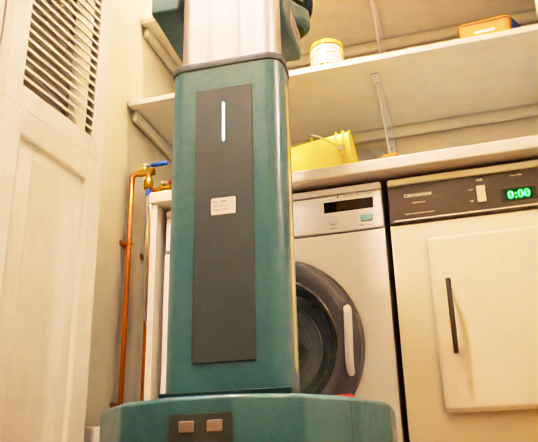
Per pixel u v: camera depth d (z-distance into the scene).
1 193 1.447
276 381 1.123
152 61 2.616
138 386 2.193
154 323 1.810
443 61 2.149
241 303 1.180
